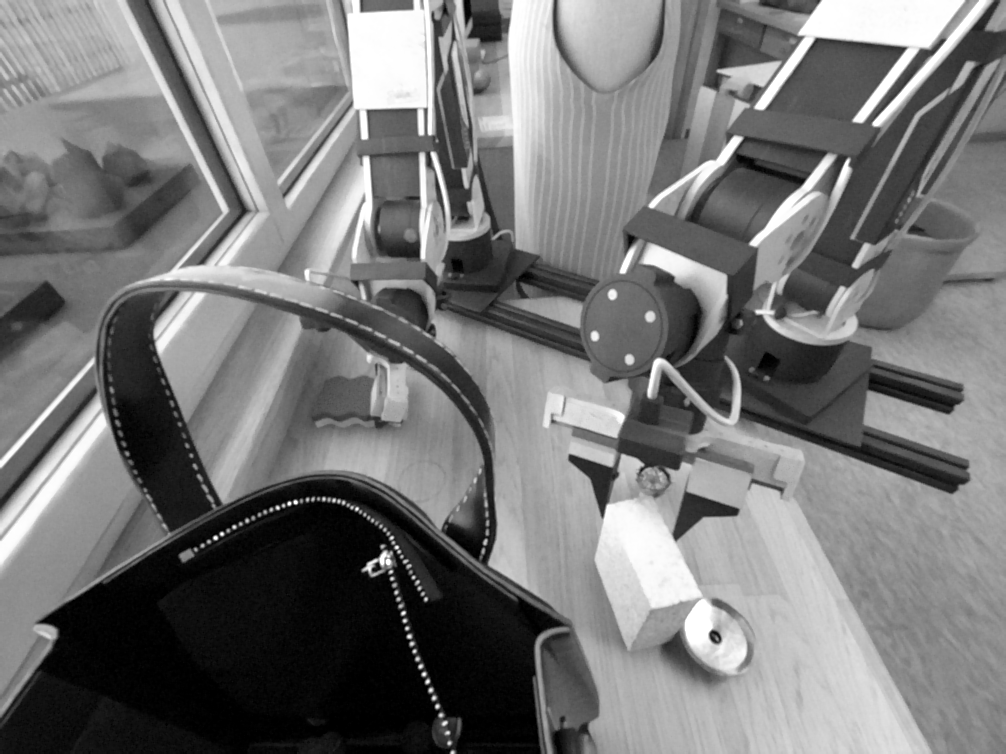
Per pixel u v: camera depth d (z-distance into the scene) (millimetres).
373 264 423
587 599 427
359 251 431
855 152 237
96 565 391
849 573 1288
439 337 710
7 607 302
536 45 599
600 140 640
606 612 418
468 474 531
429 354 185
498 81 1831
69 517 348
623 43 558
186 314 497
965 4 230
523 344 688
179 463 234
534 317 684
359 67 406
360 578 311
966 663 1124
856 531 1372
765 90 279
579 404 369
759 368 556
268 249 665
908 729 349
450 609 309
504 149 1397
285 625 308
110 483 385
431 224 435
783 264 277
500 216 1550
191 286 172
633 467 526
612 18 539
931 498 1434
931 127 337
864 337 1972
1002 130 3322
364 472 540
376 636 333
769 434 1638
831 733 350
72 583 348
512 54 665
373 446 567
